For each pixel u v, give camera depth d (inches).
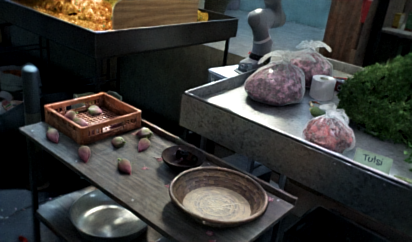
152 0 88.13
